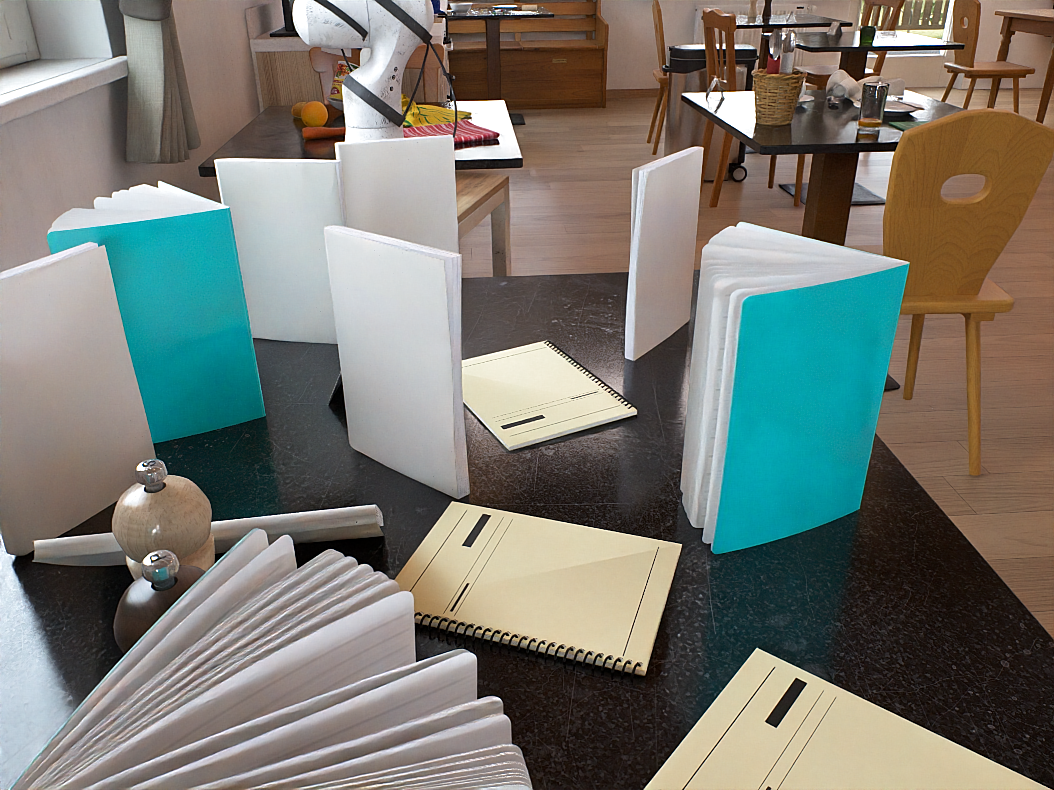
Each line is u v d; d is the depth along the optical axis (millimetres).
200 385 810
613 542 663
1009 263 3482
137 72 1691
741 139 2110
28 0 1665
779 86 2127
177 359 789
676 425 832
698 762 482
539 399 871
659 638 578
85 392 680
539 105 6853
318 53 2748
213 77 2417
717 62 4122
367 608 299
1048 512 1970
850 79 2465
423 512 709
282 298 995
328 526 546
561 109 6855
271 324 1013
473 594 609
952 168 1749
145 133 1694
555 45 6673
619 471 761
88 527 696
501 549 656
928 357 2708
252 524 539
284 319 1007
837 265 607
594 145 5616
